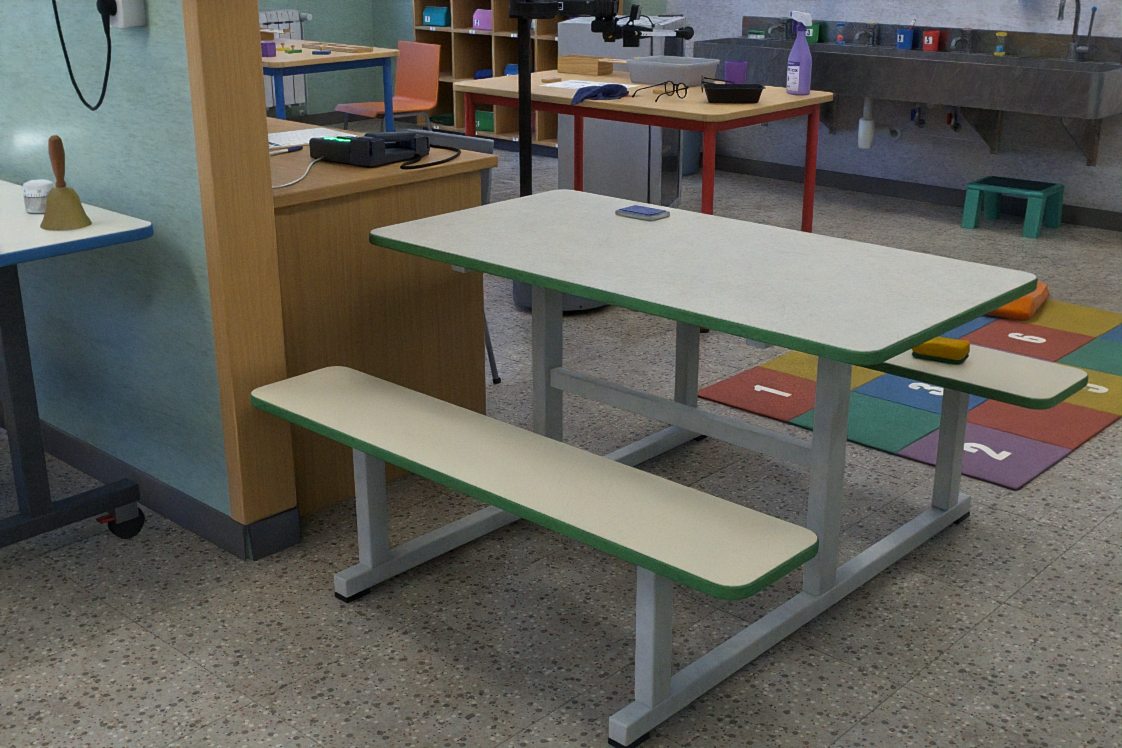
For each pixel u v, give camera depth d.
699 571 1.873
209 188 2.487
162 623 2.500
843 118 6.343
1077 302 4.548
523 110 4.366
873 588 2.623
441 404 2.515
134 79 2.588
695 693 2.224
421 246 2.597
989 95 5.356
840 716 2.204
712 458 3.252
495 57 7.356
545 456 2.272
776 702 2.244
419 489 3.081
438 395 3.176
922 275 2.372
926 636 2.448
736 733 2.159
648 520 2.031
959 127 5.937
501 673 2.332
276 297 2.642
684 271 2.403
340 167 2.966
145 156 2.632
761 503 3.003
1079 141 5.418
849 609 2.544
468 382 3.243
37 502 2.647
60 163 2.503
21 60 2.894
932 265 2.439
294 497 2.795
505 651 2.402
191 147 2.507
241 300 2.581
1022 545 2.799
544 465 2.235
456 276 3.130
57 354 3.142
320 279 2.830
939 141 6.032
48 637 2.453
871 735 2.153
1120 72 5.163
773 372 3.834
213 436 2.725
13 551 2.785
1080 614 2.523
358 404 2.516
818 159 6.496
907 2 5.970
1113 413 3.516
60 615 2.530
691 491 2.132
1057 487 3.082
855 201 6.157
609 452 3.290
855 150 6.342
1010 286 2.300
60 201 2.507
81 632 2.470
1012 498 3.025
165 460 2.898
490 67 7.801
